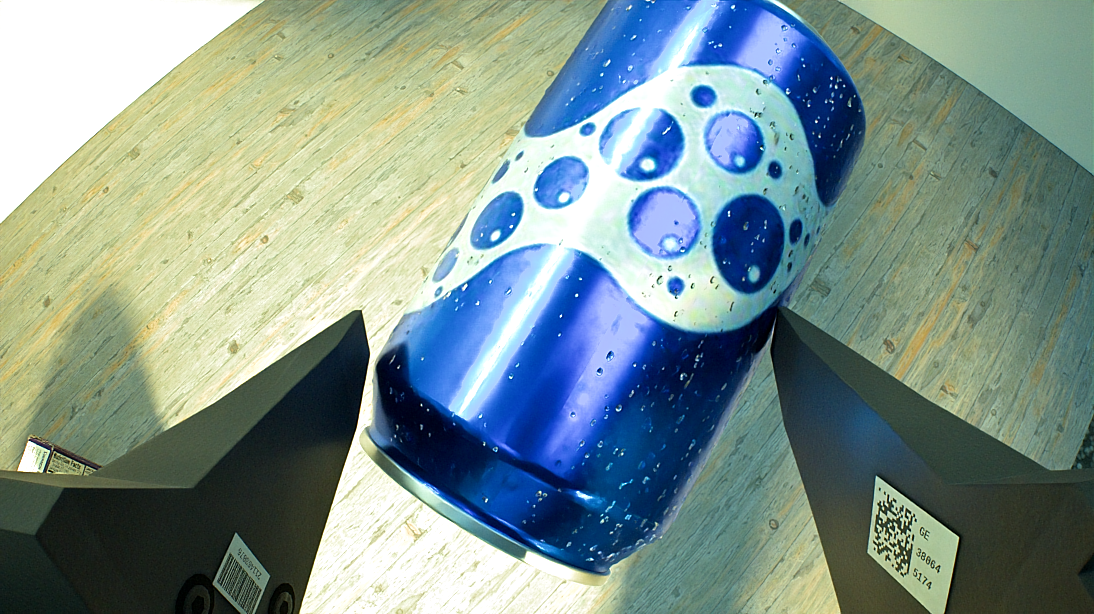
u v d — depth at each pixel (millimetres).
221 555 80
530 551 107
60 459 376
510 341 108
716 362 114
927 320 458
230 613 81
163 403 457
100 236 529
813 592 381
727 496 413
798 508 406
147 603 64
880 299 467
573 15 611
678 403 110
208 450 82
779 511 406
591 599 389
